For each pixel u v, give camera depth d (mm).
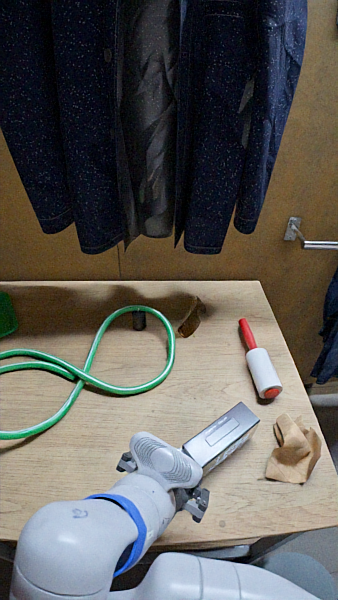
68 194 668
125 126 619
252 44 484
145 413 611
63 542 168
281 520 465
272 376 631
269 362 662
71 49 463
